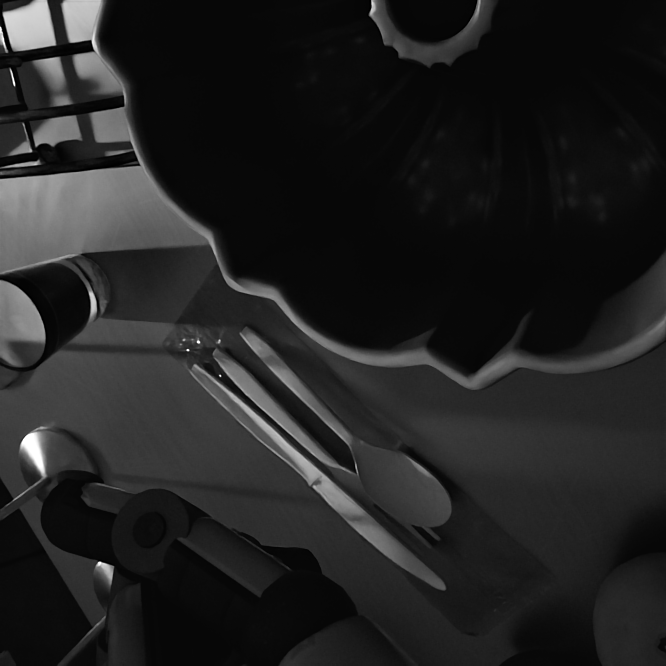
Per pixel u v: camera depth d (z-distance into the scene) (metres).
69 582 0.618
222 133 0.388
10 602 2.079
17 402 0.577
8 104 0.497
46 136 0.495
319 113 0.414
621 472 0.429
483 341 0.351
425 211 0.409
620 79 0.362
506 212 0.396
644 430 0.417
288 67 0.407
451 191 0.407
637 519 0.434
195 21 0.383
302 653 0.137
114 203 0.492
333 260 0.379
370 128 0.409
